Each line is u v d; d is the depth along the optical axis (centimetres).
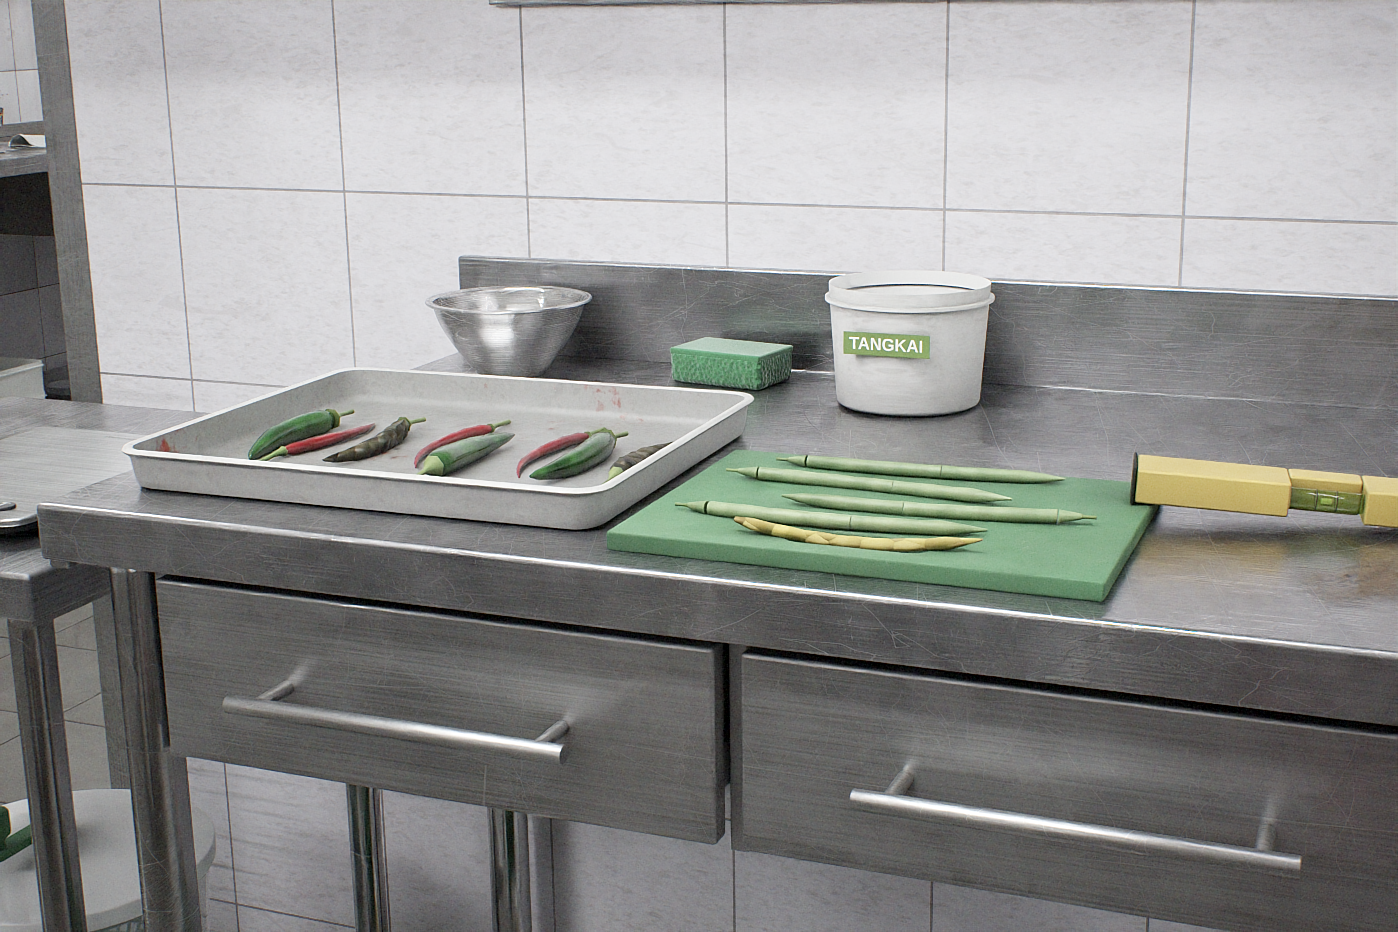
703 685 108.1
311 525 116.5
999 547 105.9
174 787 129.1
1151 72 147.1
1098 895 101.9
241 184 182.0
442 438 134.8
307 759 120.6
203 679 122.3
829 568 105.3
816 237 160.9
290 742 120.8
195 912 132.5
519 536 113.5
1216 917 99.6
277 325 184.3
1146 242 150.4
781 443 136.4
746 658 106.7
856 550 105.7
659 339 166.9
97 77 185.4
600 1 162.3
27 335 513.1
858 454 132.8
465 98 170.5
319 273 181.0
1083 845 97.1
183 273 187.1
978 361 145.4
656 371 163.5
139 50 182.7
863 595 101.8
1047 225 153.1
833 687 105.0
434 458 125.5
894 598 101.2
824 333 160.9
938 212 156.3
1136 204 150.0
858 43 155.5
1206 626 95.8
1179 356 149.8
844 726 105.3
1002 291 154.0
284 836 199.8
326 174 178.0
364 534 114.4
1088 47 148.5
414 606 115.6
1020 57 150.7
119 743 205.4
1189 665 95.6
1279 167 145.2
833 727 105.6
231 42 178.5
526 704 113.1
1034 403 148.7
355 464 130.8
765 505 115.3
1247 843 98.0
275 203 181.0
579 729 112.1
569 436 134.6
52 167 190.0
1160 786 99.1
